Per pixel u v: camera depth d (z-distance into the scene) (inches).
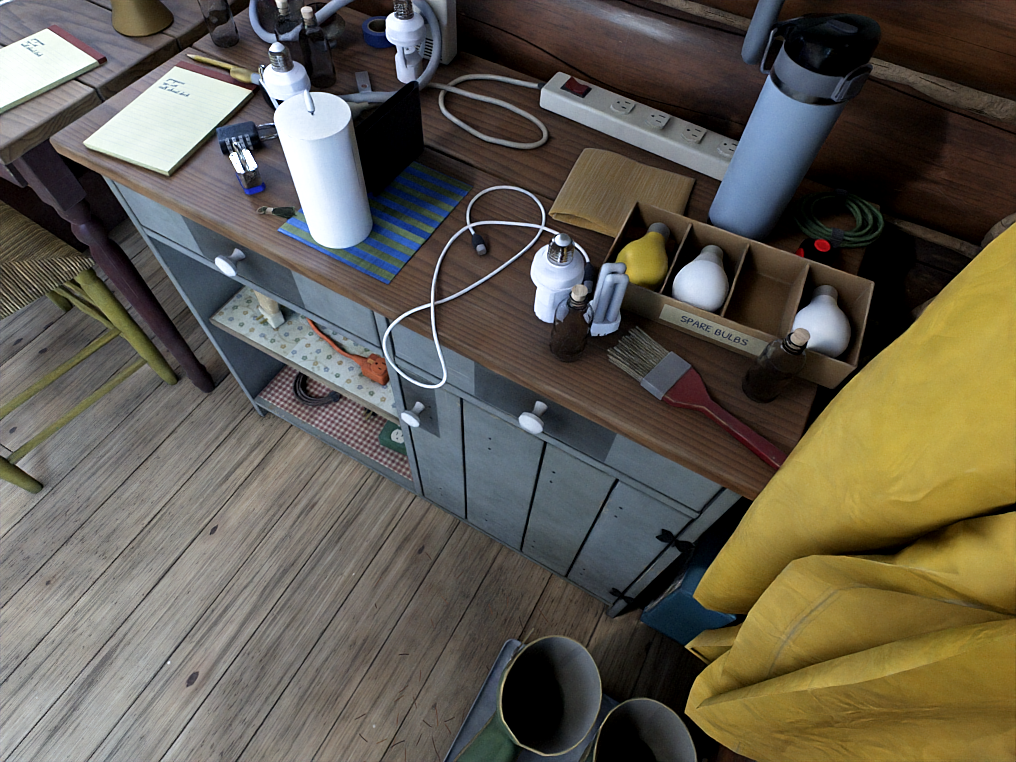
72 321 63.84
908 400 10.82
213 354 62.46
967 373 9.68
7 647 47.97
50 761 44.31
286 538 53.10
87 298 52.11
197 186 30.58
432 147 32.96
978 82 28.01
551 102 34.07
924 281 36.18
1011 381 8.91
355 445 54.05
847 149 32.28
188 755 44.77
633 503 32.14
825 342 24.63
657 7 33.28
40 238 46.46
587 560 42.90
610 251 26.96
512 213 30.52
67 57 37.50
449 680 47.91
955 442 9.72
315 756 45.01
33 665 47.40
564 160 32.70
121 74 37.61
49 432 52.08
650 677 48.60
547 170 32.24
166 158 31.05
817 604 14.73
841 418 12.70
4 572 50.81
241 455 56.90
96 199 67.18
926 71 28.95
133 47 38.83
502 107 34.81
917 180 31.72
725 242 28.27
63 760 44.37
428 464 44.54
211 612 49.80
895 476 10.93
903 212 33.89
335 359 44.69
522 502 40.60
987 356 9.38
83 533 52.67
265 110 33.83
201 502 54.46
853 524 12.52
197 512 53.98
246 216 29.68
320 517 54.17
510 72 36.55
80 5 40.92
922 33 26.99
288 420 55.24
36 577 50.70
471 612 50.56
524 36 36.74
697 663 49.27
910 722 14.47
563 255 23.77
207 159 31.62
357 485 55.84
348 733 45.83
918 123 30.47
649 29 33.57
